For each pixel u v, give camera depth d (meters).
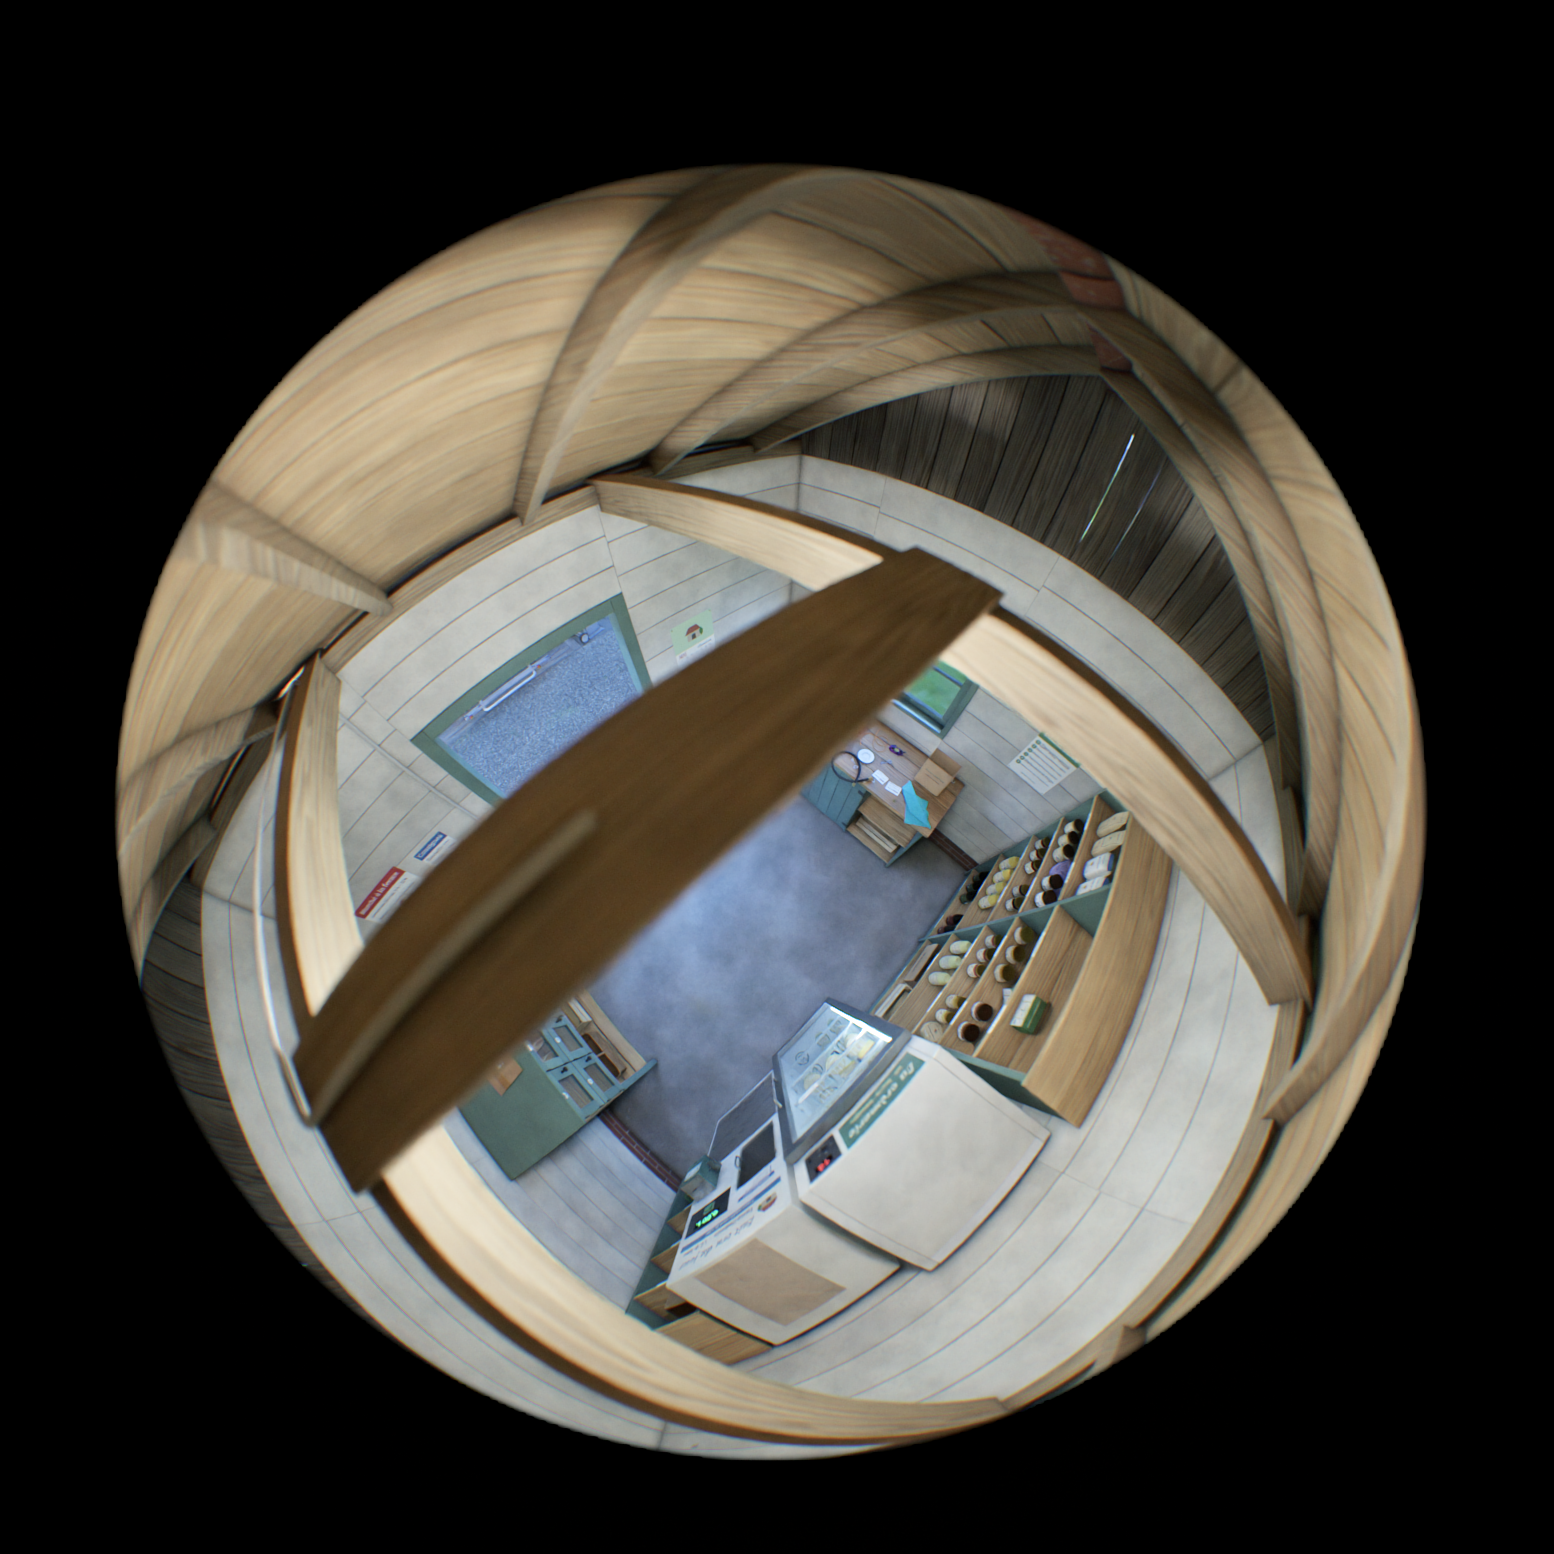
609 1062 2.077
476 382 0.185
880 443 1.113
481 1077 0.185
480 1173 0.788
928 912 2.807
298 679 0.513
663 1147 1.938
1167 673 0.907
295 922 0.226
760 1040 2.355
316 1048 0.147
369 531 0.342
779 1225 0.655
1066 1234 0.316
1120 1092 0.575
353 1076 0.150
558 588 1.137
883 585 0.462
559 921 0.245
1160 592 0.743
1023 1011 1.020
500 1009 0.210
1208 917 0.658
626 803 0.292
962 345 0.386
